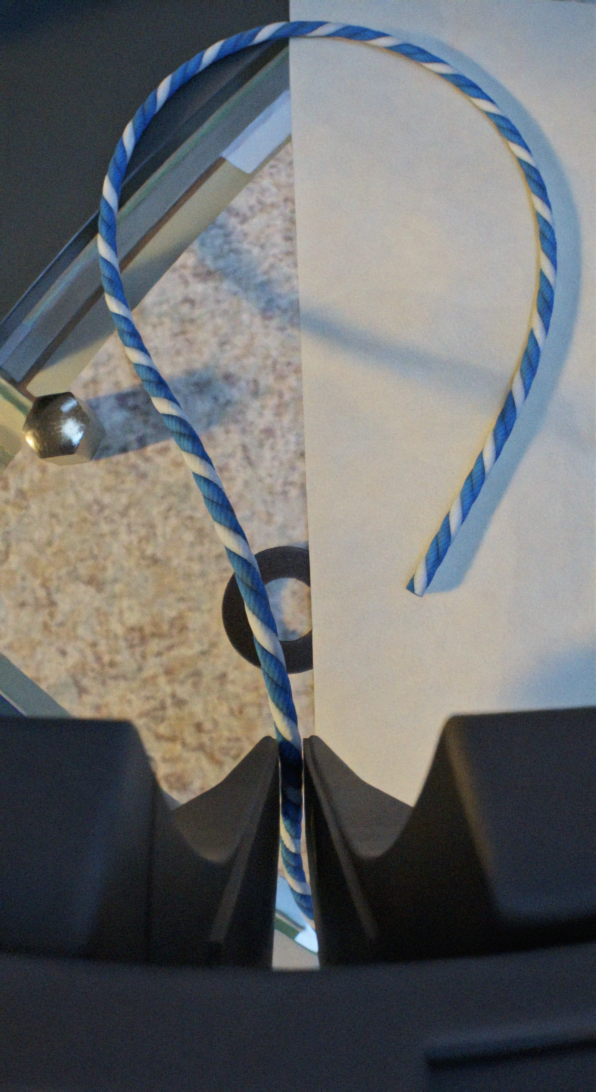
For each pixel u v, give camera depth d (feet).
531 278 0.562
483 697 0.562
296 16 0.536
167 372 0.561
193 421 0.561
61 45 0.535
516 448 0.562
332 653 0.552
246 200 0.561
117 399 0.560
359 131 0.560
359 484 0.559
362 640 0.555
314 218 0.560
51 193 0.536
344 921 0.234
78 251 0.556
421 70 0.560
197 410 0.561
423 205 0.561
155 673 0.561
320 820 0.317
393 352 0.561
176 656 0.561
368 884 0.198
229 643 0.562
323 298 0.560
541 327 0.548
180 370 0.561
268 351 0.562
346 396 0.560
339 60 0.553
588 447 0.563
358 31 0.535
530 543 0.562
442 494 0.561
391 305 0.561
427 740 0.561
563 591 0.563
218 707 0.562
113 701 0.561
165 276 0.560
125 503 0.561
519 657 0.562
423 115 0.561
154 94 0.523
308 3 0.535
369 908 0.197
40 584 0.560
